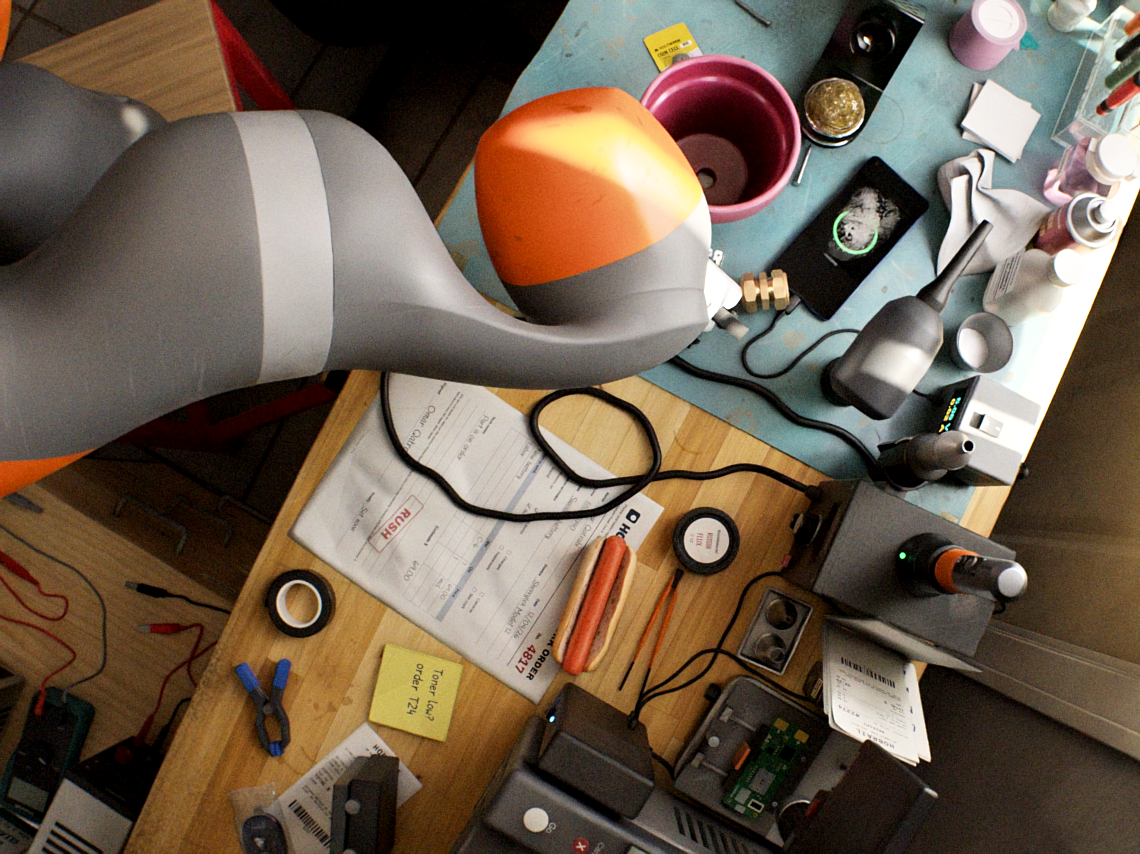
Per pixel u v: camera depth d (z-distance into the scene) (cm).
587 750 66.6
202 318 37.9
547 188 48.6
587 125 48.4
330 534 82.3
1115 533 109.9
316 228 39.8
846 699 77.1
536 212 49.2
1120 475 114.4
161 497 126.1
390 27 119.9
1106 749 83.4
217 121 39.2
